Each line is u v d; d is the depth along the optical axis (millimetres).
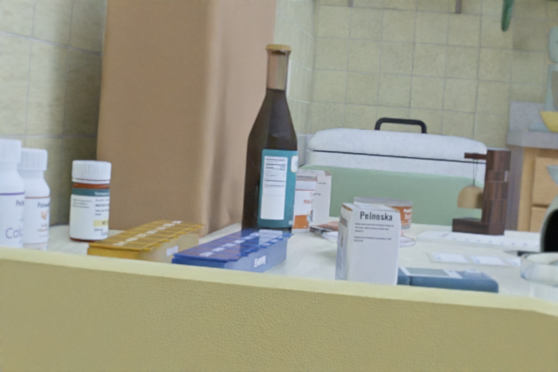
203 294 414
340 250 707
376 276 681
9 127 994
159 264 429
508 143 3008
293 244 1081
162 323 416
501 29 2955
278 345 407
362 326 402
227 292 412
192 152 1073
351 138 2663
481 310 394
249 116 1277
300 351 406
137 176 1087
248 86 1252
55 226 1085
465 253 1098
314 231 1179
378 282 681
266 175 1091
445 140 2628
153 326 417
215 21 1063
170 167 1079
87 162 968
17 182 747
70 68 1148
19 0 988
